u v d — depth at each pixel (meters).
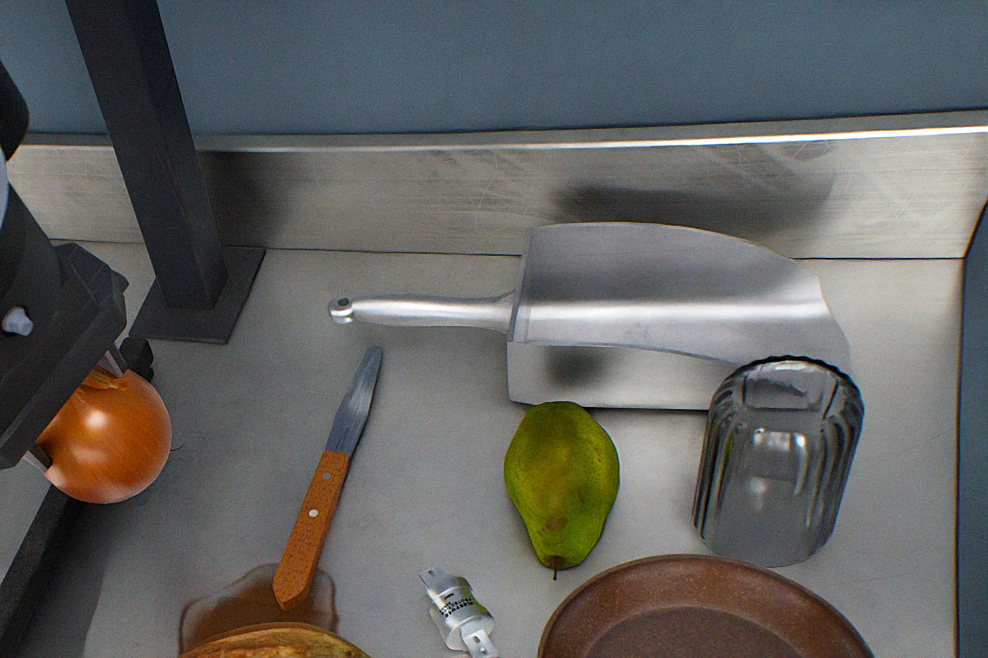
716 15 0.704
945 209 0.733
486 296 0.833
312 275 0.890
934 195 0.728
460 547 0.710
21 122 0.464
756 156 0.739
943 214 0.735
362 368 0.811
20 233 0.472
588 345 0.693
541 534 0.668
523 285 0.744
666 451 0.718
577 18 0.728
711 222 0.782
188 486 0.791
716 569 0.642
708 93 0.740
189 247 0.842
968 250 0.749
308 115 0.839
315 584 0.718
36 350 0.545
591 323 0.790
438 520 0.726
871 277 0.763
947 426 0.687
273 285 0.893
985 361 0.832
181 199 0.811
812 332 0.745
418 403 0.788
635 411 0.742
